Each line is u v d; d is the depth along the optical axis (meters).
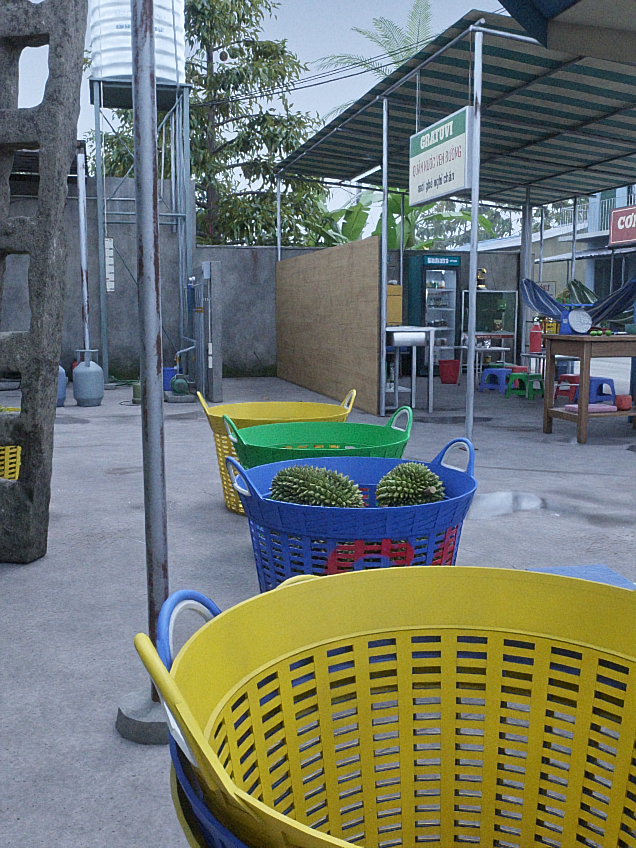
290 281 10.440
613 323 9.635
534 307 9.933
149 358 1.760
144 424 1.786
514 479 4.629
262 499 2.111
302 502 2.289
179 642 2.363
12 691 2.052
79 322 10.746
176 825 1.519
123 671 2.171
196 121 13.950
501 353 12.387
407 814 1.220
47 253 2.861
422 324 11.354
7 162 2.957
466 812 1.223
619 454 5.424
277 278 11.193
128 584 2.860
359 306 7.705
